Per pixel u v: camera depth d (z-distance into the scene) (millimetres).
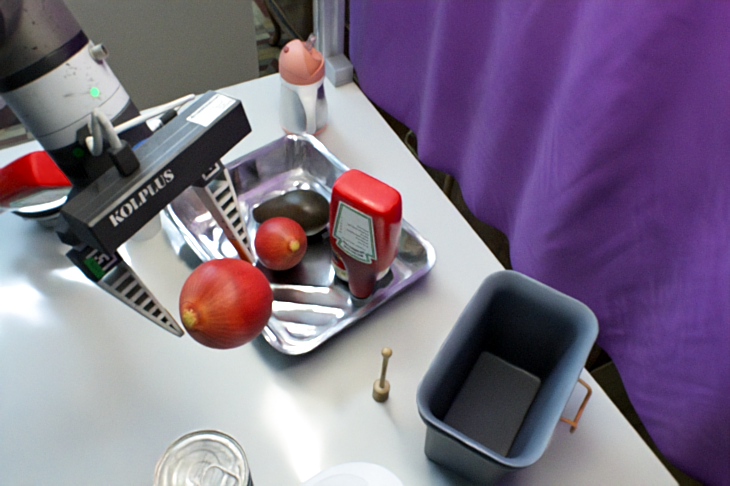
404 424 774
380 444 758
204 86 2039
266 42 2721
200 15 1861
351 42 1172
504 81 804
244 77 2085
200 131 398
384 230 714
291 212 898
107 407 772
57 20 379
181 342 829
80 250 433
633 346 787
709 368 655
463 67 886
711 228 620
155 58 1892
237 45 1989
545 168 782
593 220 746
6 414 761
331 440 758
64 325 837
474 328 719
